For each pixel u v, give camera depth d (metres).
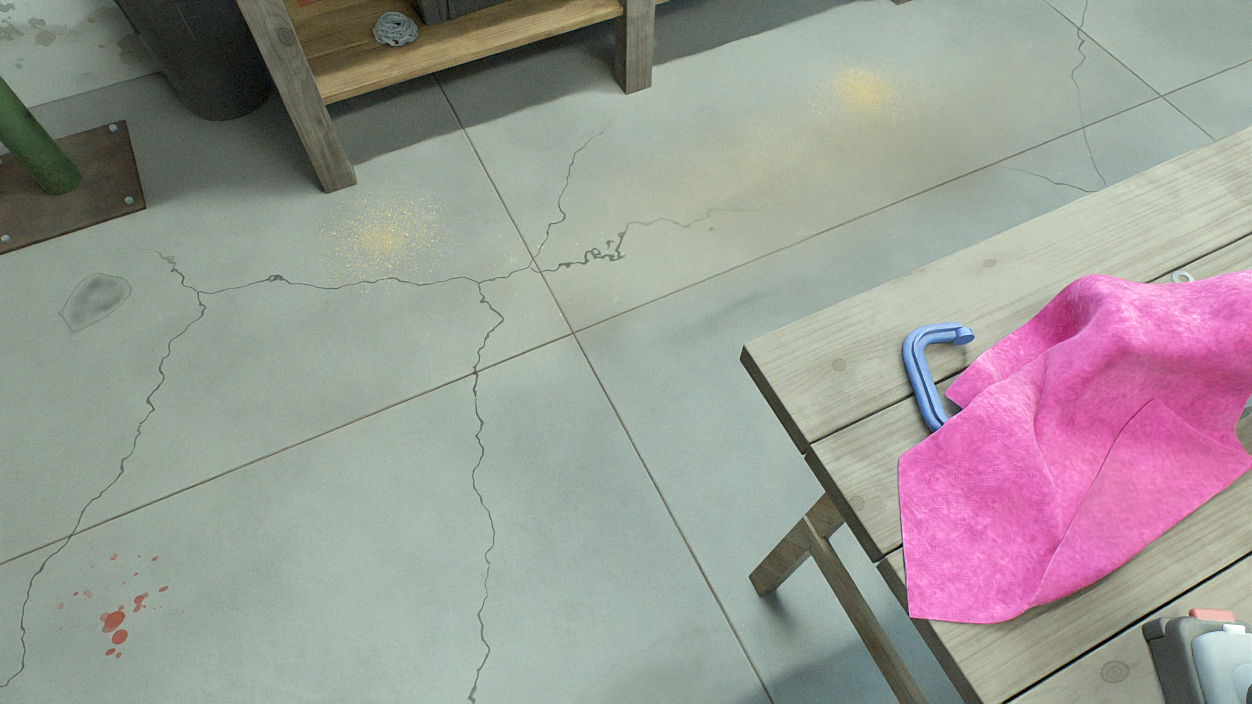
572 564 1.500
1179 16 2.378
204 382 1.696
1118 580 0.739
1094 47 2.300
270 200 1.965
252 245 1.890
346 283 1.835
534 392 1.691
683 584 1.482
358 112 2.130
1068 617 0.721
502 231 1.920
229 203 1.958
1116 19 2.368
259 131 2.089
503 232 1.919
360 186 1.992
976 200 1.988
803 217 1.953
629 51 2.054
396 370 1.716
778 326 1.785
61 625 1.433
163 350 1.736
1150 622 0.706
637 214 1.953
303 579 1.480
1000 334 0.880
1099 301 0.798
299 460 1.605
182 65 1.938
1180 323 0.759
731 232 1.926
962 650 0.705
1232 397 0.788
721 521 1.546
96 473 1.586
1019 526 0.760
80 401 1.669
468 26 1.915
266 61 1.633
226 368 1.714
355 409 1.666
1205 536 0.762
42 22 1.980
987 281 0.918
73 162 2.008
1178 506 0.765
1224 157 1.026
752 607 1.461
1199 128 2.135
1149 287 0.805
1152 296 0.783
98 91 2.162
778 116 2.138
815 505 1.237
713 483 1.587
